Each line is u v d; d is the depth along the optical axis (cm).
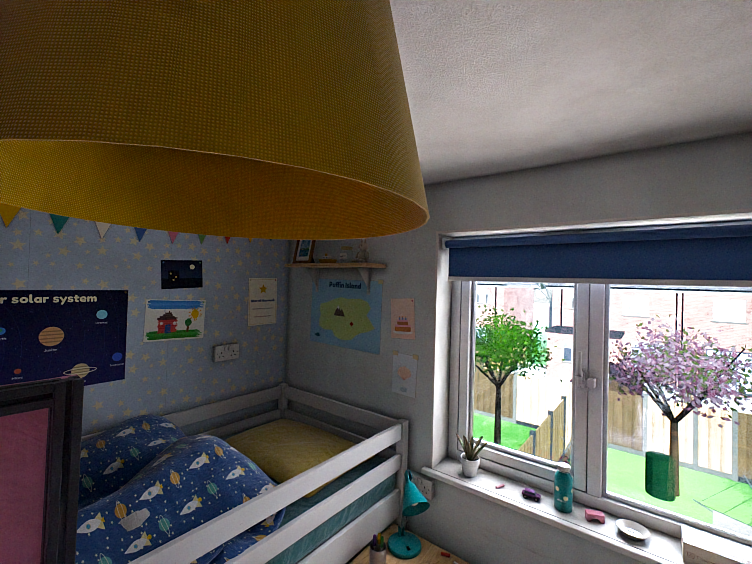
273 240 238.0
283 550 126.4
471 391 186.4
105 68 13.7
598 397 150.1
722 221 129.5
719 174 118.1
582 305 154.9
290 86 15.8
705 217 123.3
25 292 145.6
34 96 13.4
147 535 102.1
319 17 17.5
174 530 105.7
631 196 132.1
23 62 13.9
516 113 105.5
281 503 123.4
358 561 155.9
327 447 178.4
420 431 182.5
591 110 102.7
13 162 25.3
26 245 145.8
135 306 176.0
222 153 13.9
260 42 15.5
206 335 203.7
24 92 13.5
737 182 115.6
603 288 150.1
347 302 214.9
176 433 153.5
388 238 198.0
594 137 120.9
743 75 84.8
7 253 141.7
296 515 139.3
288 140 15.2
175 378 191.0
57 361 153.6
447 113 106.6
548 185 149.2
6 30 14.6
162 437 148.1
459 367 188.8
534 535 148.9
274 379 240.3
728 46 75.0
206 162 39.1
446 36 73.7
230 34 15.0
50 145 27.8
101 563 92.6
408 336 188.2
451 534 170.9
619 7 65.2
